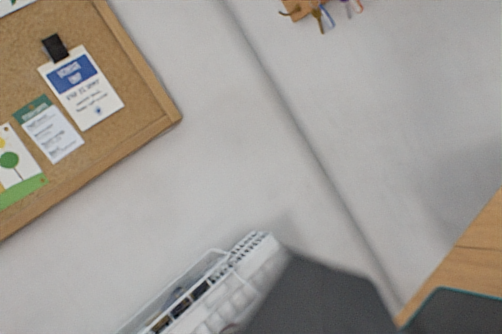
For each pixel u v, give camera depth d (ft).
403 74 2.737
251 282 3.129
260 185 3.705
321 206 3.987
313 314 0.244
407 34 2.550
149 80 3.235
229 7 3.618
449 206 3.115
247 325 0.224
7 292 2.815
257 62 3.750
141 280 3.209
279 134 3.817
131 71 3.197
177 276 3.335
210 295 2.978
